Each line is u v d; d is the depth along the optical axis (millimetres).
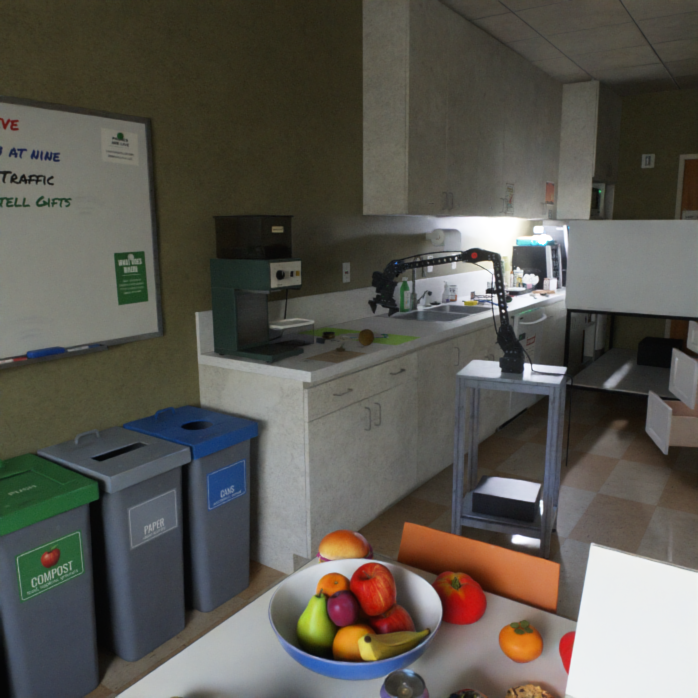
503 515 2783
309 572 1121
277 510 2578
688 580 789
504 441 4225
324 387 2467
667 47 4502
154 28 2346
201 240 2658
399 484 3084
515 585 1220
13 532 1647
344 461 2645
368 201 3626
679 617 785
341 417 2590
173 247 2538
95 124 2177
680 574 795
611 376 5101
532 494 2792
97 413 2324
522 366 2723
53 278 2111
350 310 3624
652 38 4289
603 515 3116
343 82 3369
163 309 2529
